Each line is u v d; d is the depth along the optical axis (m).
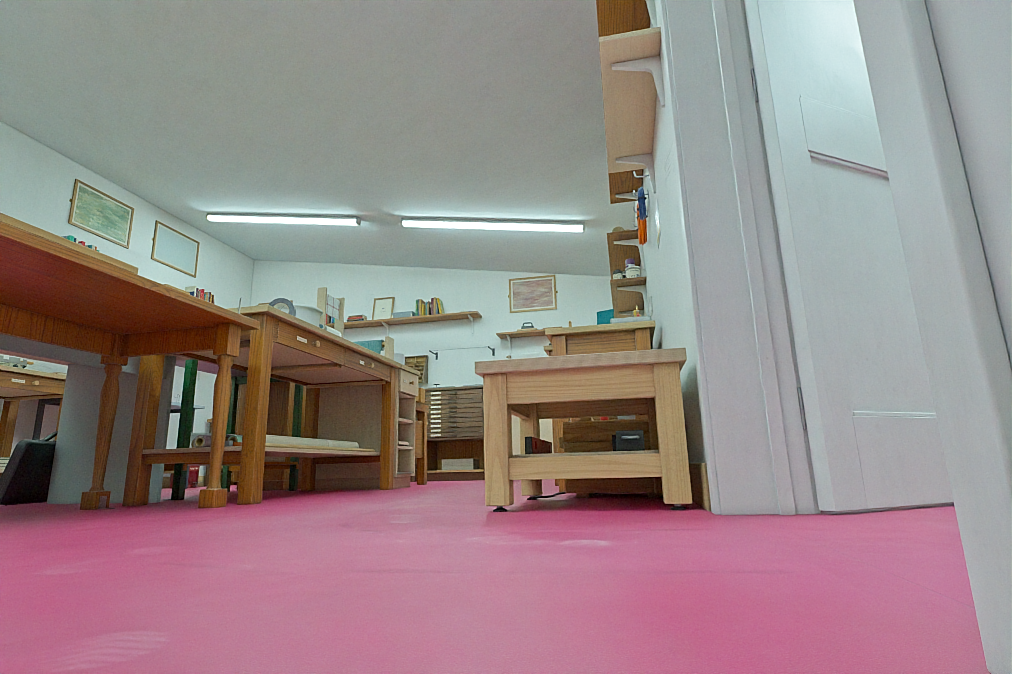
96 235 5.213
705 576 0.601
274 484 4.078
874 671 0.321
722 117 1.504
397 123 3.784
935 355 0.342
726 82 1.510
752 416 1.325
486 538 0.975
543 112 3.458
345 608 0.502
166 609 0.516
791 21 1.576
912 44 0.344
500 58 3.027
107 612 0.510
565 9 2.640
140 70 3.548
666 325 2.418
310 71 3.343
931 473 1.364
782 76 1.483
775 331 1.356
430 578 0.630
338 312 4.376
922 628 0.399
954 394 0.325
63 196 4.928
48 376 4.001
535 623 0.438
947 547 0.750
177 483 2.905
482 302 6.625
